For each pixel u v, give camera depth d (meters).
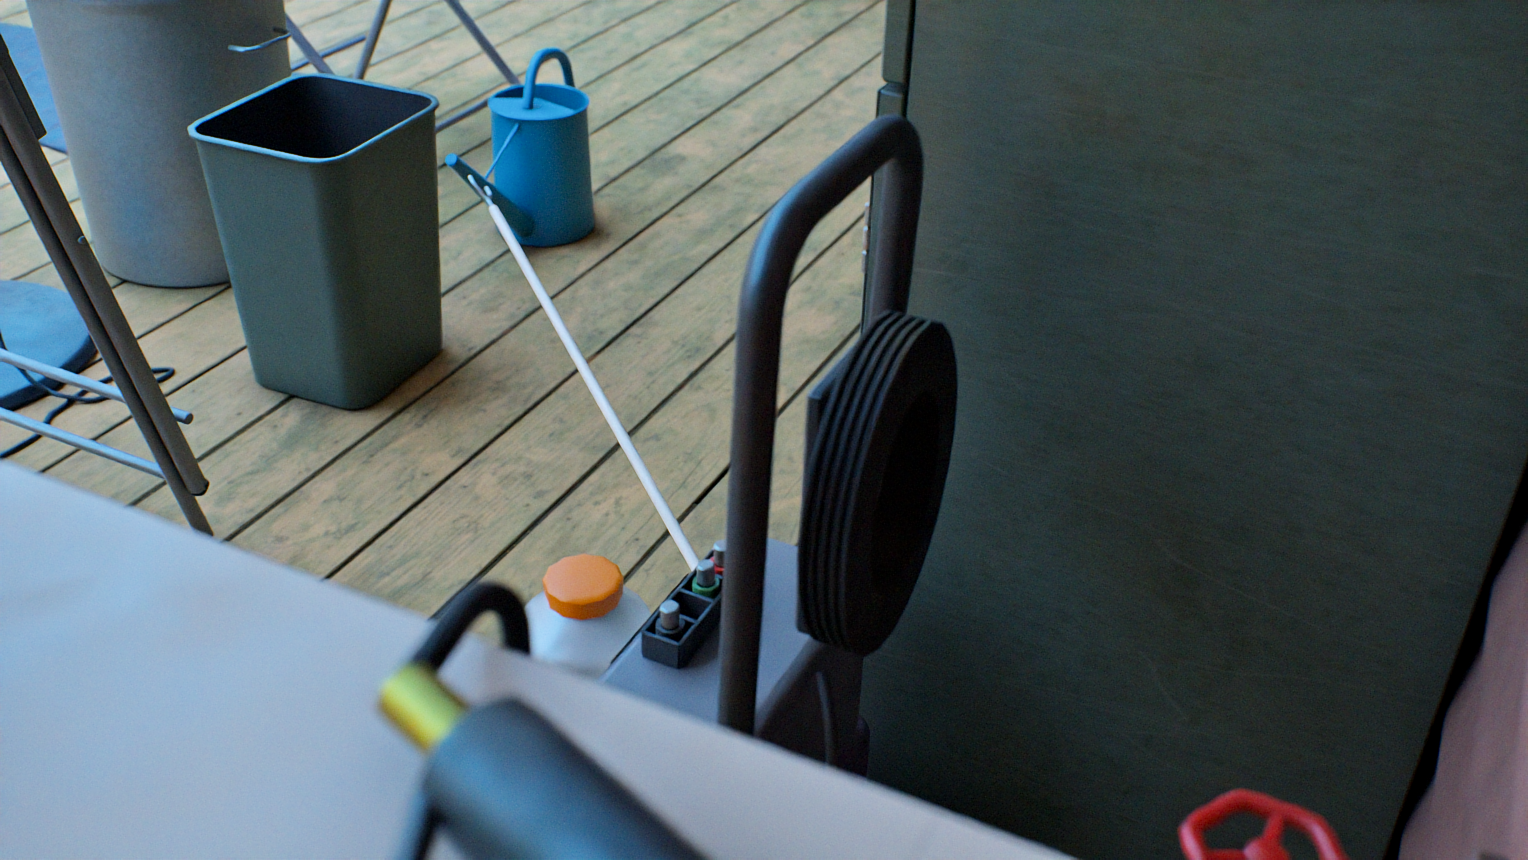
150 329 2.130
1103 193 0.866
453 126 2.806
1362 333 0.836
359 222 1.826
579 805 0.363
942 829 0.411
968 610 1.058
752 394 0.709
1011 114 0.868
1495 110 0.752
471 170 2.142
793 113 2.910
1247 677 0.979
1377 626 0.919
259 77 2.142
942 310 0.952
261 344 1.954
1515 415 0.820
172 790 0.416
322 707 0.445
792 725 0.908
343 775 0.422
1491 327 0.803
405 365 2.011
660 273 2.318
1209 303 0.869
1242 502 0.920
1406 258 0.806
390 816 0.410
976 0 0.845
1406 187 0.789
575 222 2.383
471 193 2.552
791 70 3.118
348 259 1.834
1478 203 0.776
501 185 2.355
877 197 0.936
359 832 0.405
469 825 0.373
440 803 0.379
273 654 0.464
